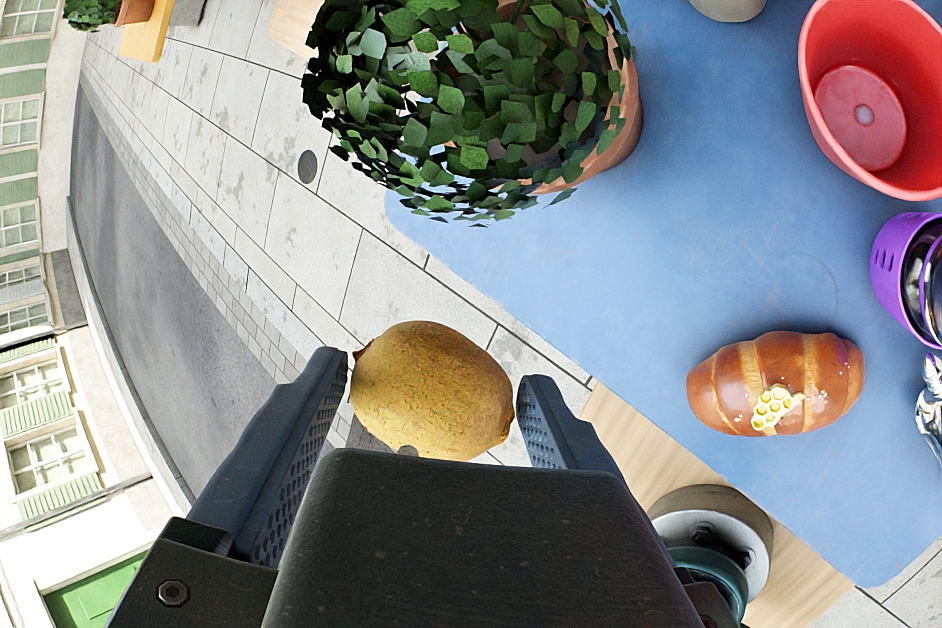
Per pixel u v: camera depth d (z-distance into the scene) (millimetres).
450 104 133
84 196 5573
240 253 2081
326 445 1977
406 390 133
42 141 6090
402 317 1500
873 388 219
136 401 4561
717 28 228
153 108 2691
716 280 276
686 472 386
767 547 307
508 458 1377
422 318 1450
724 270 271
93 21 657
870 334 216
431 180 164
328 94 154
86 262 6061
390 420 134
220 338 2450
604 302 328
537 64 136
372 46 132
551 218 337
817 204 223
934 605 581
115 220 3923
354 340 1674
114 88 3608
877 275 189
